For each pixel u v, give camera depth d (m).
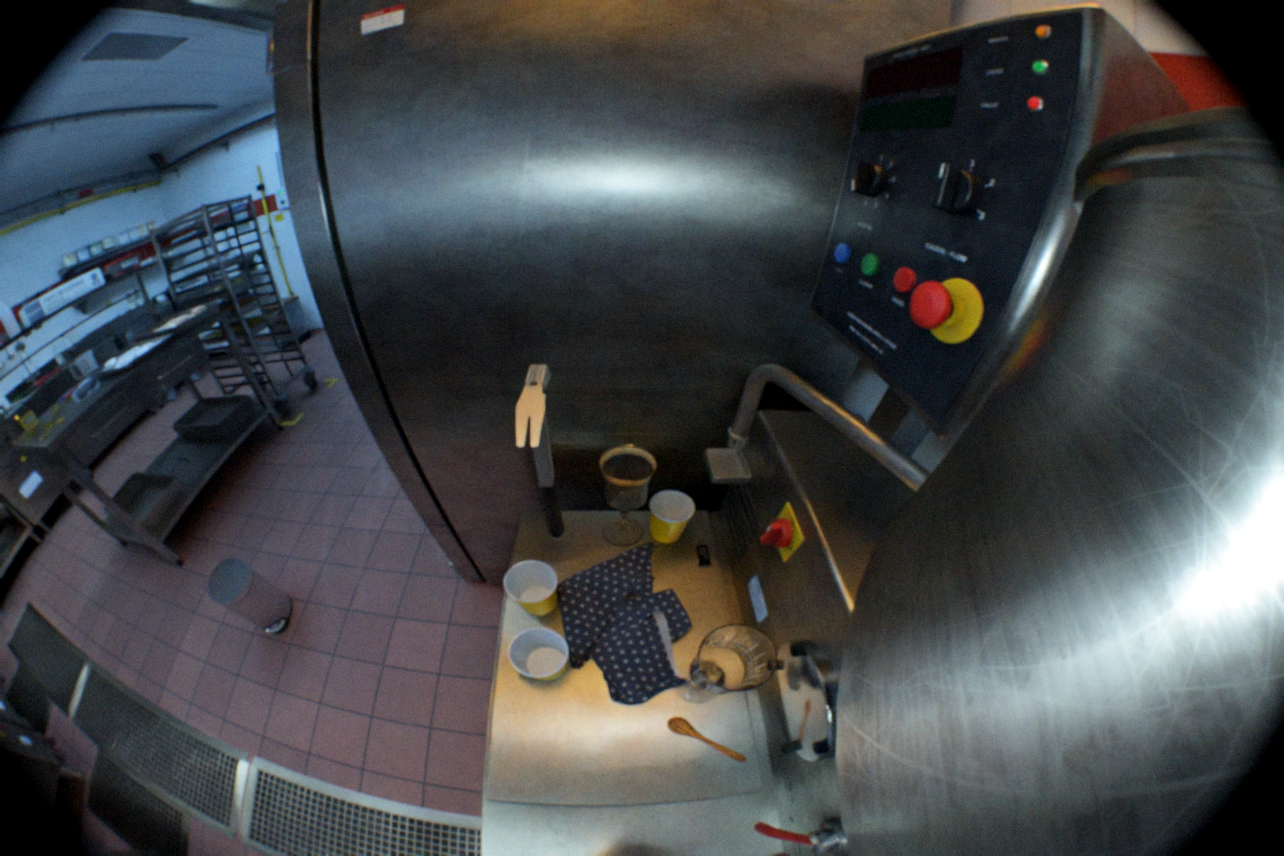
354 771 0.632
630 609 0.567
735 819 0.339
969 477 0.094
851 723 0.090
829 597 0.371
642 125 0.354
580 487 0.854
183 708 0.558
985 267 0.191
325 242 0.420
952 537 0.089
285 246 2.383
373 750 0.705
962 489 0.095
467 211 0.423
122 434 1.638
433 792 0.642
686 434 0.747
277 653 0.871
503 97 0.311
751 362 0.629
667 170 0.401
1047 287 0.153
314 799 0.512
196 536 1.154
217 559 1.096
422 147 0.346
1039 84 0.077
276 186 1.949
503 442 0.742
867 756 0.073
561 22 0.237
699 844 0.307
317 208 0.378
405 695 0.876
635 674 0.479
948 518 0.096
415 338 0.561
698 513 0.760
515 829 0.314
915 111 0.194
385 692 0.869
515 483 0.836
